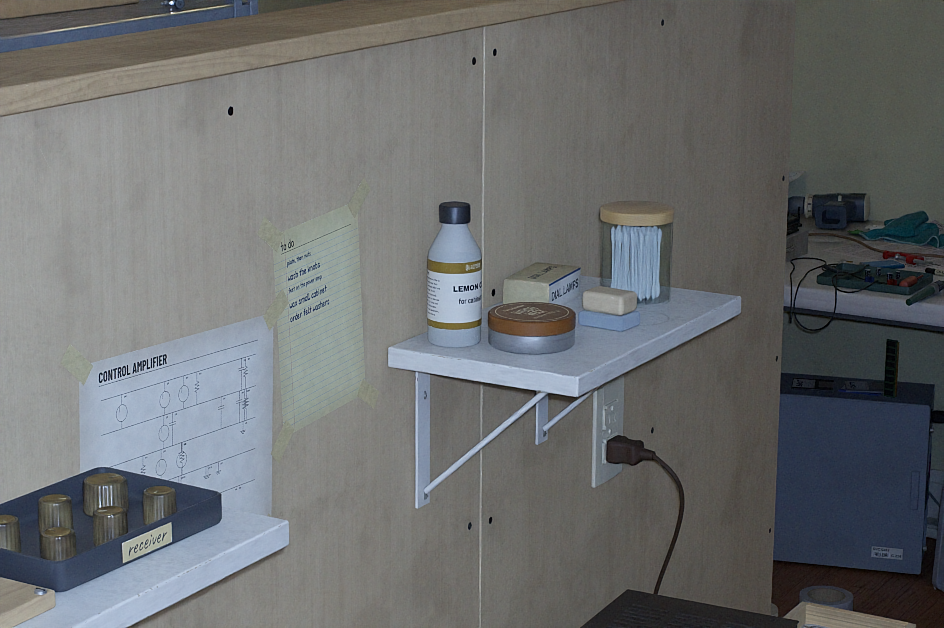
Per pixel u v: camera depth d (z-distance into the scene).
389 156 1.963
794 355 5.393
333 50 1.831
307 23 1.886
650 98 2.425
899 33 5.090
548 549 2.345
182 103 1.690
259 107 1.780
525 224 2.206
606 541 2.471
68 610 1.362
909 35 5.079
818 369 5.368
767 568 2.929
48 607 1.359
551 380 1.915
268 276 1.821
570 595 2.407
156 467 1.718
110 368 1.652
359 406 1.973
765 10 2.680
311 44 1.802
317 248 1.878
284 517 1.888
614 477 2.468
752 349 2.783
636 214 2.127
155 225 1.680
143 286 1.676
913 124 5.118
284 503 1.885
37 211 1.559
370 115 1.927
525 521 2.289
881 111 5.151
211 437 1.777
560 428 2.333
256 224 1.797
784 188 2.809
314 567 1.941
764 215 2.761
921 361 5.228
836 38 5.170
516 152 2.170
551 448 2.320
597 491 2.434
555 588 2.372
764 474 2.875
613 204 2.172
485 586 2.229
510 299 2.138
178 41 1.752
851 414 4.897
